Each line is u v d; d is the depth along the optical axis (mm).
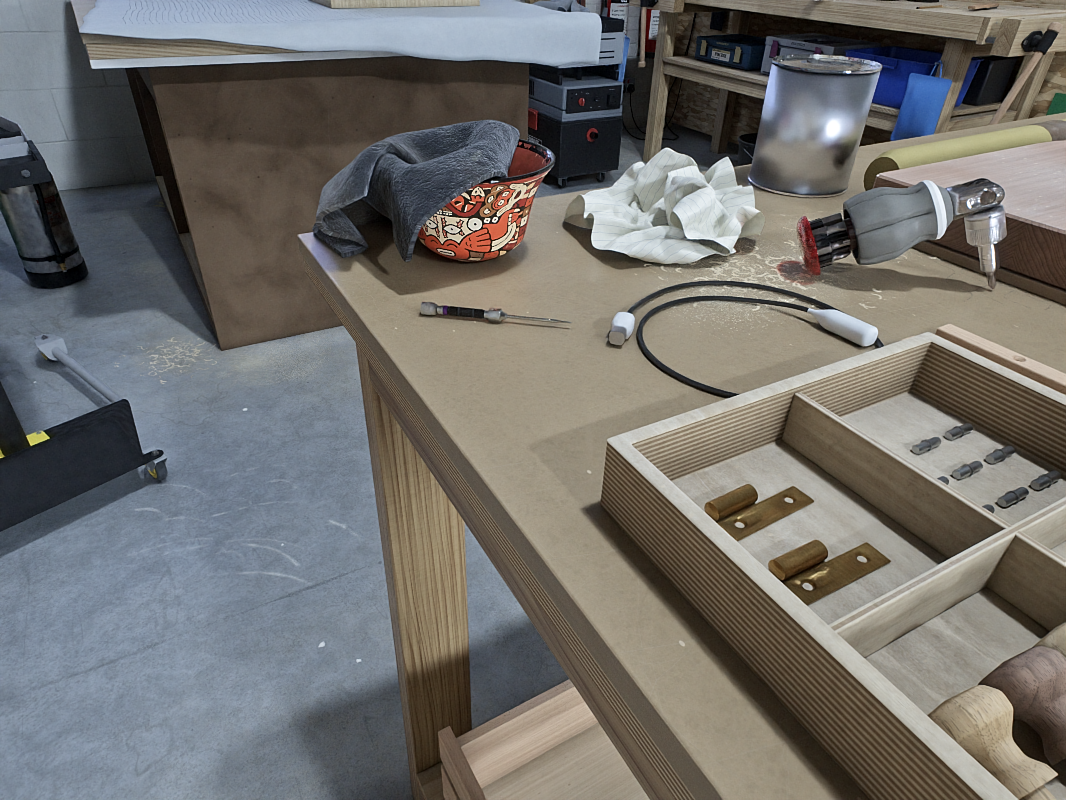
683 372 434
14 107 3196
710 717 243
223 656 1293
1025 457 360
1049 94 2833
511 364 437
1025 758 209
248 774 1118
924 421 385
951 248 589
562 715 858
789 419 358
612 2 4180
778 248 609
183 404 1957
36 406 1933
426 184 488
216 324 2155
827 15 2830
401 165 501
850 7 2739
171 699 1222
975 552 263
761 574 245
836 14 2795
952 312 512
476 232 530
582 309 503
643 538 302
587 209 604
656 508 287
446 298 512
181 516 1592
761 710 246
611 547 309
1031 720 227
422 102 2127
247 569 1466
